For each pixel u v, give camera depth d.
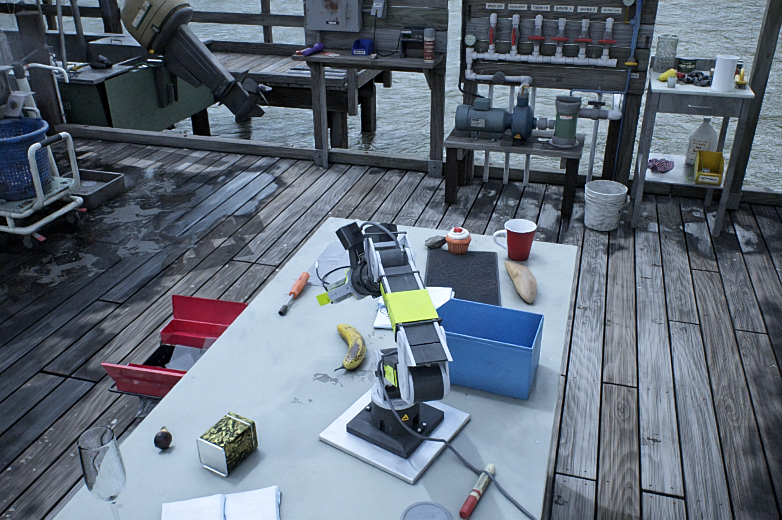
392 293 1.144
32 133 3.842
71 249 4.035
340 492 1.247
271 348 1.643
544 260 2.034
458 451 1.338
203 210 4.529
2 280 3.709
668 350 3.128
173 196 4.736
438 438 1.352
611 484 2.419
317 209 4.539
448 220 4.381
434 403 1.445
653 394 2.853
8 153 4.151
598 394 2.854
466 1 4.418
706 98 3.830
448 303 1.597
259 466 1.304
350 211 4.509
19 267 3.838
